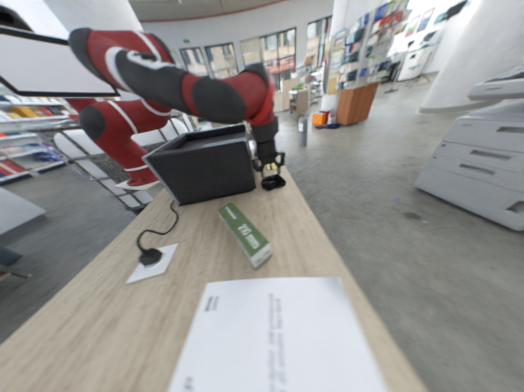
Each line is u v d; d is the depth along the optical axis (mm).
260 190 616
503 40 2891
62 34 6261
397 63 8291
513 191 1249
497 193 1304
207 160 508
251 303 299
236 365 248
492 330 939
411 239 1320
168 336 292
